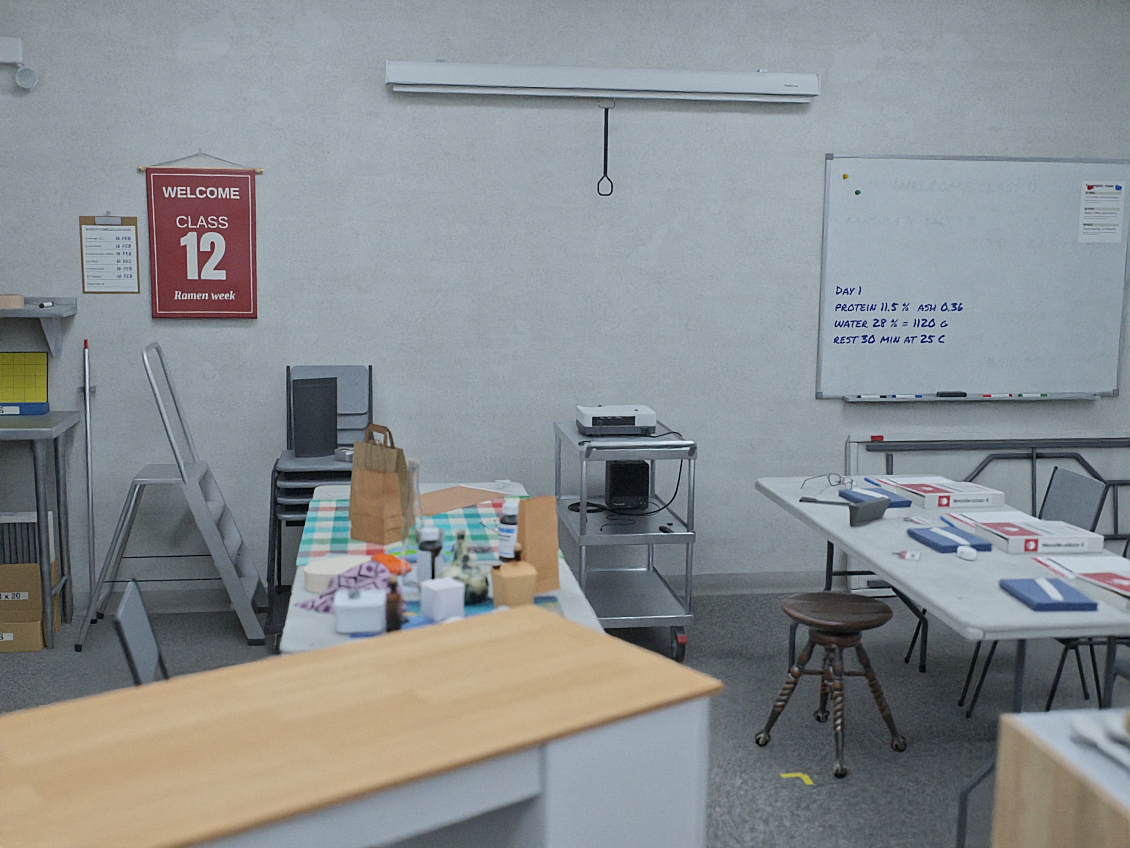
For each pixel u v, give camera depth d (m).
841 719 3.982
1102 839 1.826
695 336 5.702
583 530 4.835
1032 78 5.744
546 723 2.060
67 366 5.316
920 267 5.795
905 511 4.344
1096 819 1.840
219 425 5.449
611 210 5.554
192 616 5.489
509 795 2.015
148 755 1.919
